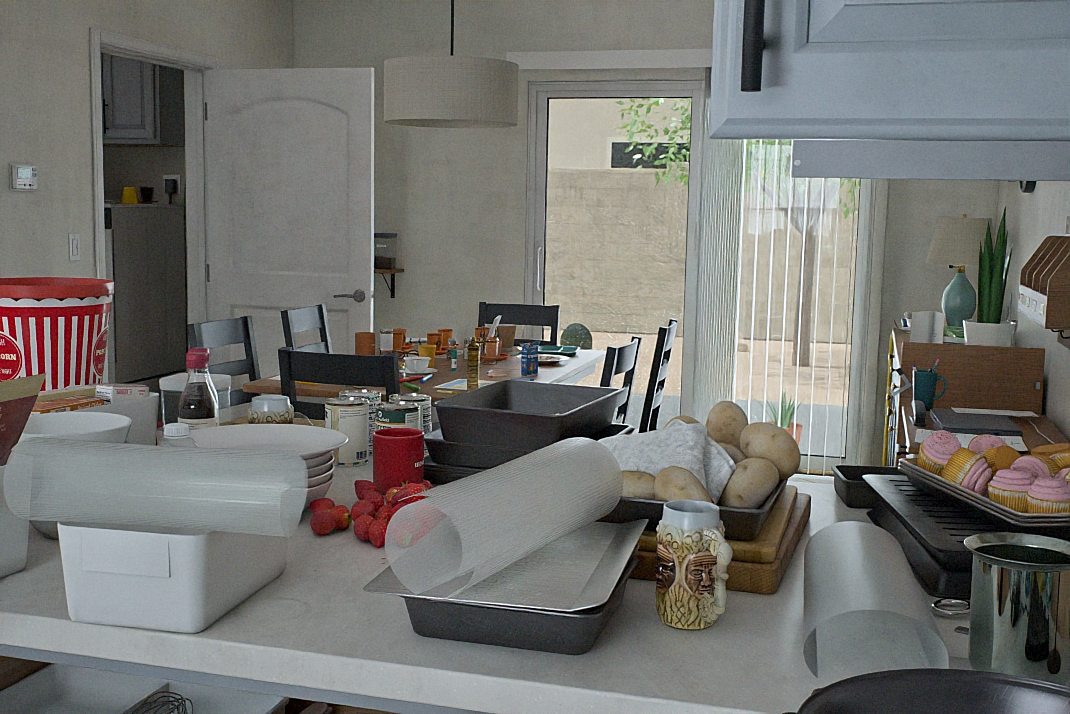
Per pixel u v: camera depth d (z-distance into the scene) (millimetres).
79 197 5024
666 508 1296
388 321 6802
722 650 1239
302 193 5841
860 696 768
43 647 1298
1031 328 4391
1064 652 1128
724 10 728
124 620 1263
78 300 2076
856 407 6148
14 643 1308
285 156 5843
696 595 1282
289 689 1260
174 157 7059
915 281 5988
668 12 6172
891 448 5146
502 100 4315
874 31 711
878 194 5989
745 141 6054
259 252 5942
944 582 1431
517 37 6407
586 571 1264
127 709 1350
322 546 1586
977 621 1159
